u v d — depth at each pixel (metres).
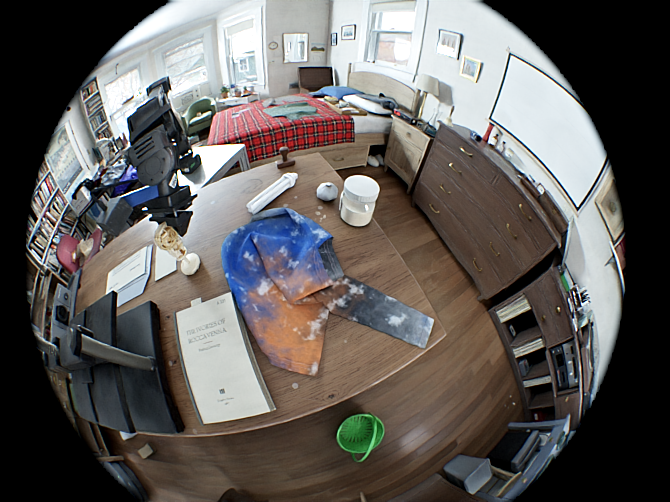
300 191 0.489
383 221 1.525
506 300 0.920
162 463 0.398
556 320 0.483
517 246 0.744
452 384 0.891
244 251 0.364
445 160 1.062
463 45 0.475
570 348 0.322
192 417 0.209
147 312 0.263
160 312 0.305
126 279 0.322
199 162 0.742
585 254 0.346
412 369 0.966
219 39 1.297
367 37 1.196
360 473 0.616
